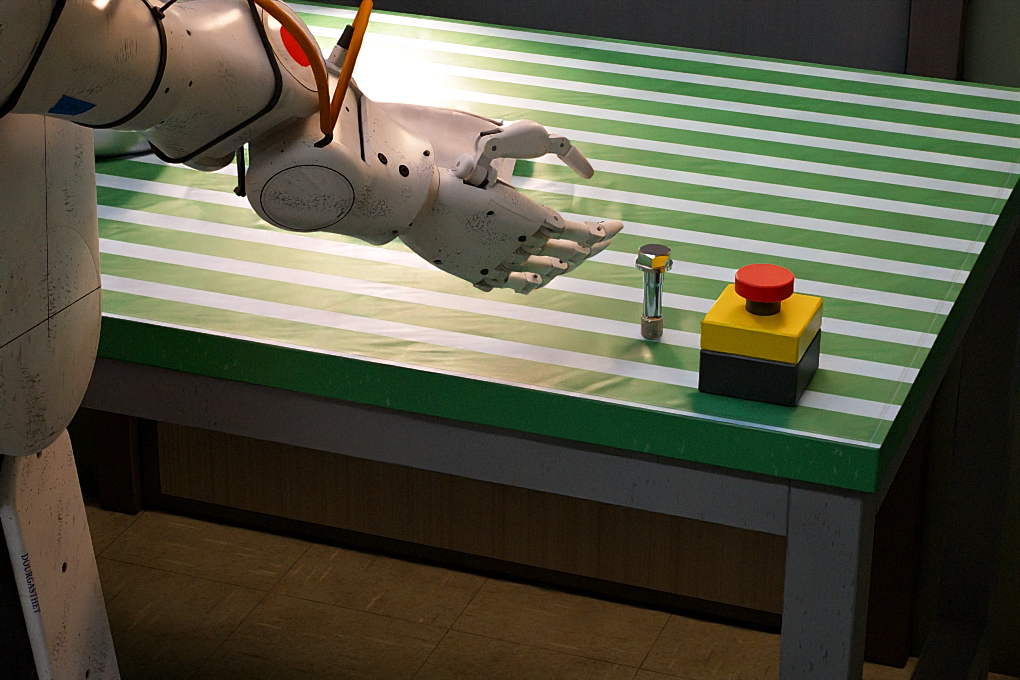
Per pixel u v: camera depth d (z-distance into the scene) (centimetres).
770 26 253.4
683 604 285.0
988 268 203.7
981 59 248.1
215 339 175.7
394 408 172.6
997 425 233.3
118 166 205.7
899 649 275.0
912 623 276.6
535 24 262.7
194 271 185.8
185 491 304.0
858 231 194.1
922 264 188.2
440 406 171.2
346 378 173.0
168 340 177.1
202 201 198.7
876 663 277.0
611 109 219.6
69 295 154.0
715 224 195.2
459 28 240.6
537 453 171.1
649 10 257.4
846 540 165.2
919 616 275.9
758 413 164.9
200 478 302.4
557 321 178.1
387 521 295.0
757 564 279.2
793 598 168.4
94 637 172.5
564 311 179.7
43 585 163.7
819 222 195.8
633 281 184.8
